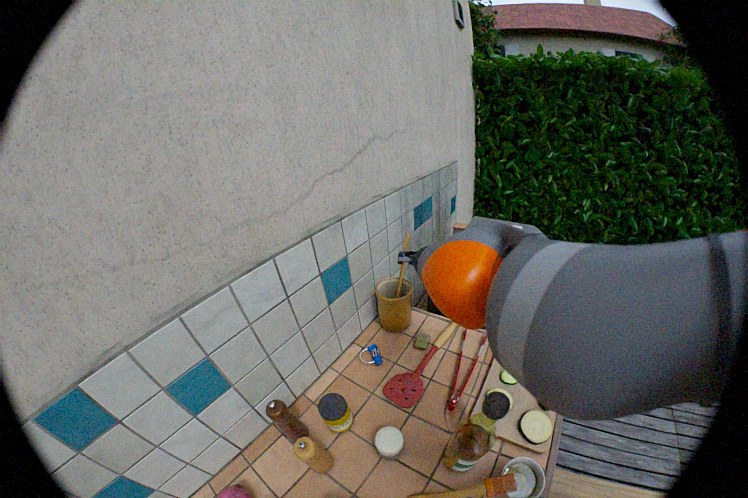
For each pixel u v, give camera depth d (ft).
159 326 0.870
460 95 3.966
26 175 0.345
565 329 0.345
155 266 0.892
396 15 1.876
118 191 0.690
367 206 2.066
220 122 0.998
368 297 2.393
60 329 0.517
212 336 1.116
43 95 0.311
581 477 0.995
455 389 1.705
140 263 0.828
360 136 1.915
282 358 1.581
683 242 0.211
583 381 0.293
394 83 2.135
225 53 0.878
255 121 1.156
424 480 1.120
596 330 0.292
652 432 1.980
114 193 0.677
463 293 0.877
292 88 1.276
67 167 0.484
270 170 1.326
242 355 1.296
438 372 1.879
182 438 0.959
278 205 1.434
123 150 0.664
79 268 0.591
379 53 1.834
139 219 0.795
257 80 1.079
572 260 0.402
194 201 1.002
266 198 1.351
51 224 0.469
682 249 0.203
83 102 0.459
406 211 2.695
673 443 1.552
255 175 1.253
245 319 1.289
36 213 0.408
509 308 0.504
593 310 0.308
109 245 0.696
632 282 0.263
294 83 1.275
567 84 3.449
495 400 0.769
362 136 1.936
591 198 4.208
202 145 0.960
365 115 1.901
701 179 2.125
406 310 2.251
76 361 0.569
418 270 1.424
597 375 0.273
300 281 1.601
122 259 0.754
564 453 2.538
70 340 0.554
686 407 1.872
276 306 1.471
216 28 0.781
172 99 0.768
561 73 3.485
